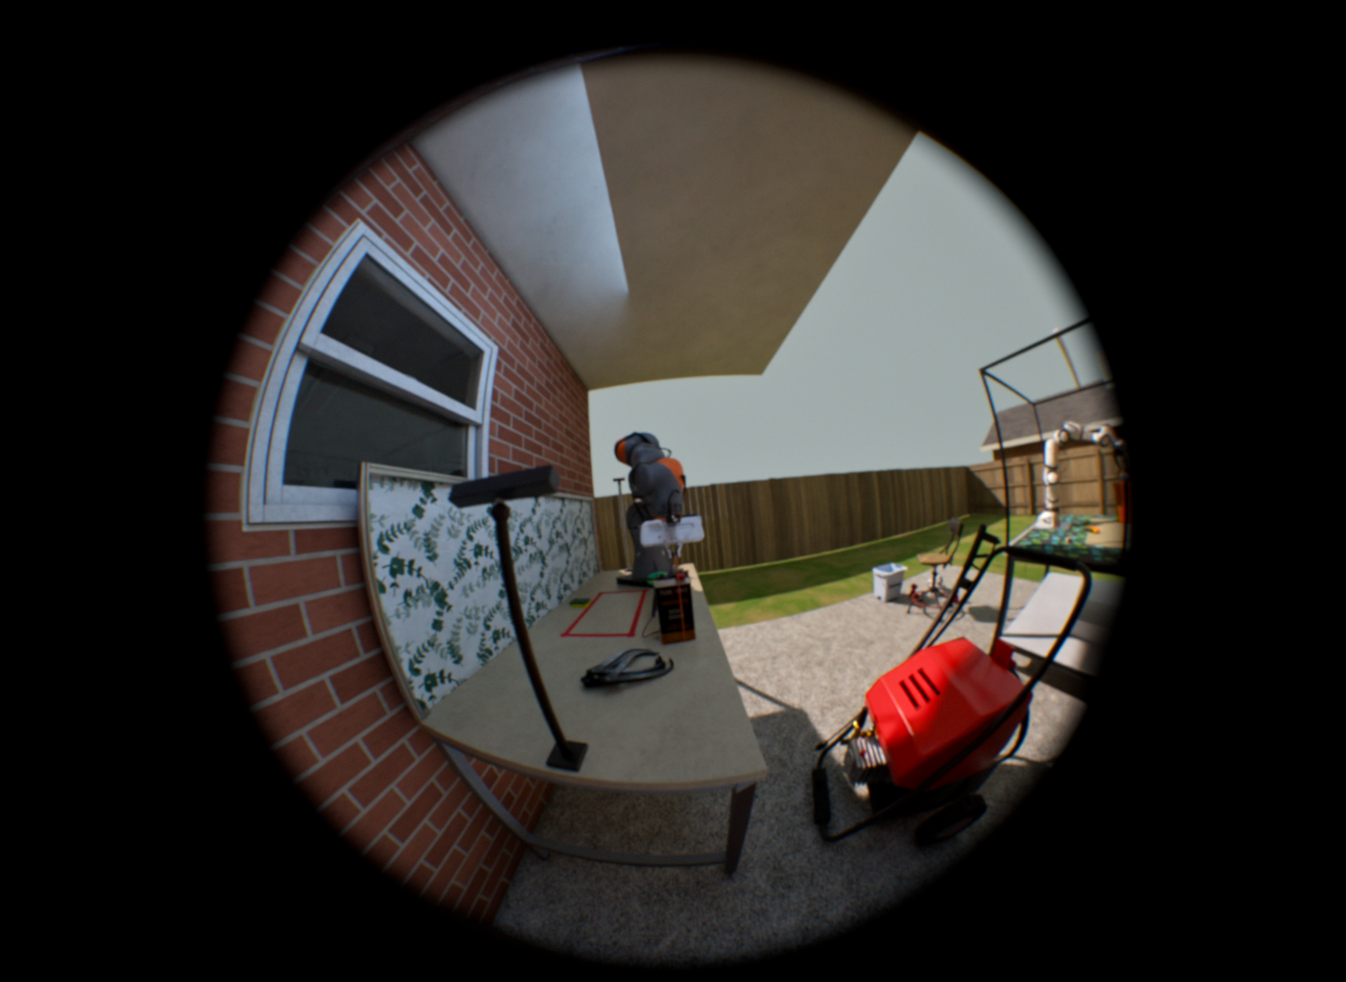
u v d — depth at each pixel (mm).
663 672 514
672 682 486
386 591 286
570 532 1351
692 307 1176
